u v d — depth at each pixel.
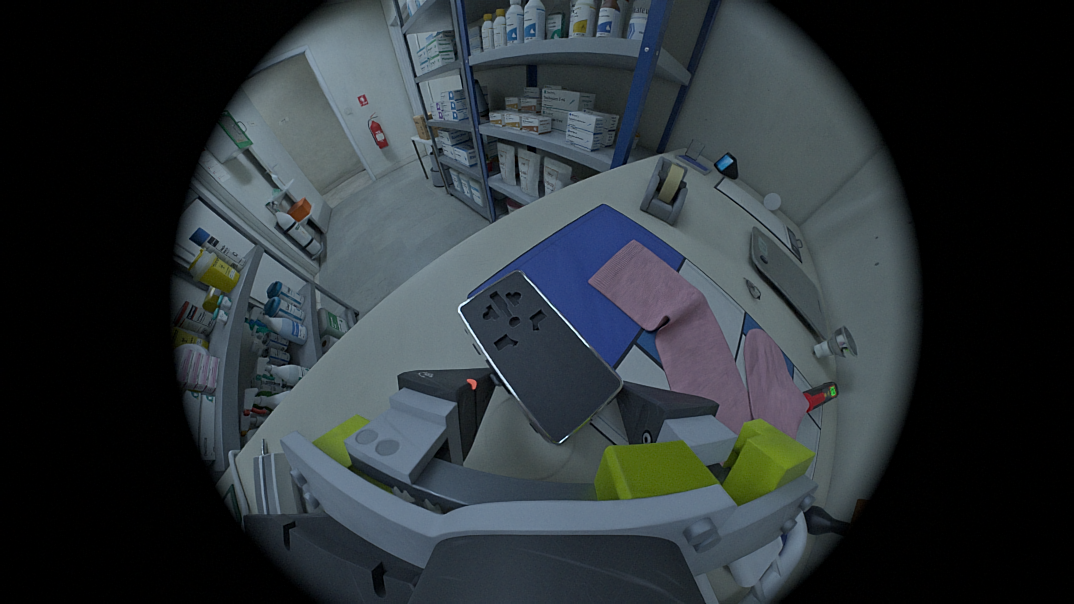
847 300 0.146
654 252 0.200
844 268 0.167
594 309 0.162
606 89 0.579
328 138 1.647
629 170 0.321
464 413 0.058
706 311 0.162
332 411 0.104
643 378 0.135
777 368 0.132
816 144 0.195
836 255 0.195
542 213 0.227
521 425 0.120
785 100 0.190
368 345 0.138
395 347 0.140
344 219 1.678
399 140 2.024
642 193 0.274
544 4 0.340
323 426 0.096
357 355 0.132
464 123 0.828
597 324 0.156
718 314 0.165
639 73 0.255
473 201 1.540
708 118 0.414
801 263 0.252
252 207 0.525
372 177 2.099
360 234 1.507
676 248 0.213
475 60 0.446
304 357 0.487
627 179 0.296
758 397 0.118
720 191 0.344
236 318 0.203
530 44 0.317
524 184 0.939
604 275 0.177
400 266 1.295
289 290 0.527
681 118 0.485
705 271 0.198
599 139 0.533
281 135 0.994
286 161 0.901
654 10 0.125
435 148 1.289
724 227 0.258
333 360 0.126
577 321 0.156
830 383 0.102
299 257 1.022
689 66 0.315
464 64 0.487
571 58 0.387
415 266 1.296
